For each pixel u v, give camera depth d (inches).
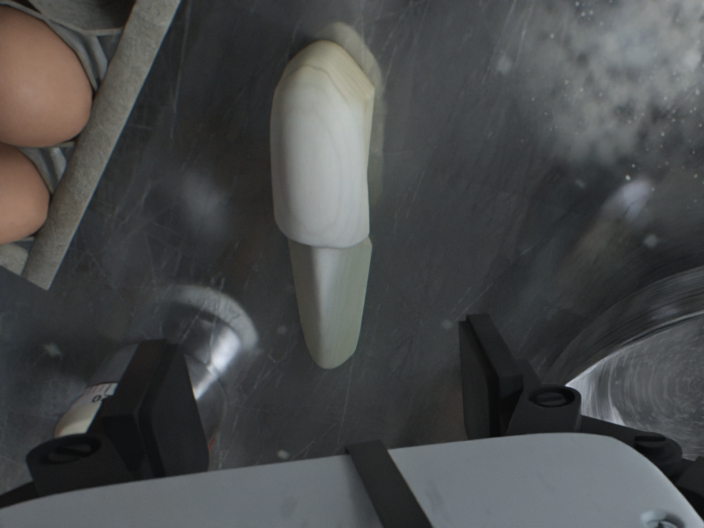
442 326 15.04
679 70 11.86
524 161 12.82
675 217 13.46
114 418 5.25
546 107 12.24
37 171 11.80
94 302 14.79
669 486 4.19
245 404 16.44
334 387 16.10
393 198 13.28
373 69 11.90
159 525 3.71
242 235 13.80
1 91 10.02
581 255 13.97
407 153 12.76
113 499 4.02
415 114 12.34
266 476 4.19
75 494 4.10
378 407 16.45
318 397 16.28
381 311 14.82
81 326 15.16
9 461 17.64
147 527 3.70
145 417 5.39
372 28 11.53
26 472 17.87
